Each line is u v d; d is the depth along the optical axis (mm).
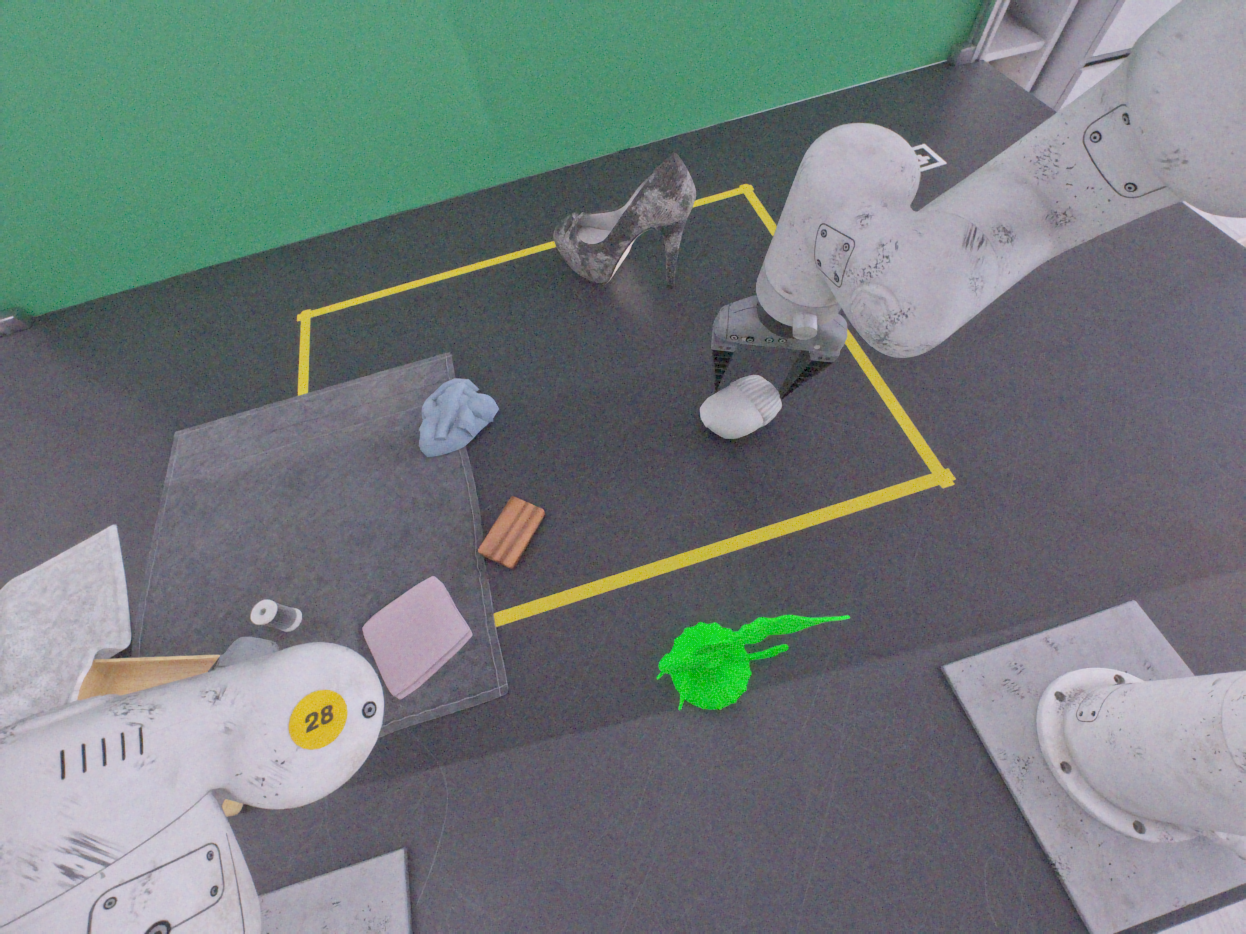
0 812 173
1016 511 537
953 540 530
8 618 573
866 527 546
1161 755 337
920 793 432
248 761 224
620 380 676
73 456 715
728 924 405
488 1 700
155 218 806
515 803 460
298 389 730
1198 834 385
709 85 875
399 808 467
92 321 855
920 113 885
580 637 523
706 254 773
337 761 246
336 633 542
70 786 183
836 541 543
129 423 734
